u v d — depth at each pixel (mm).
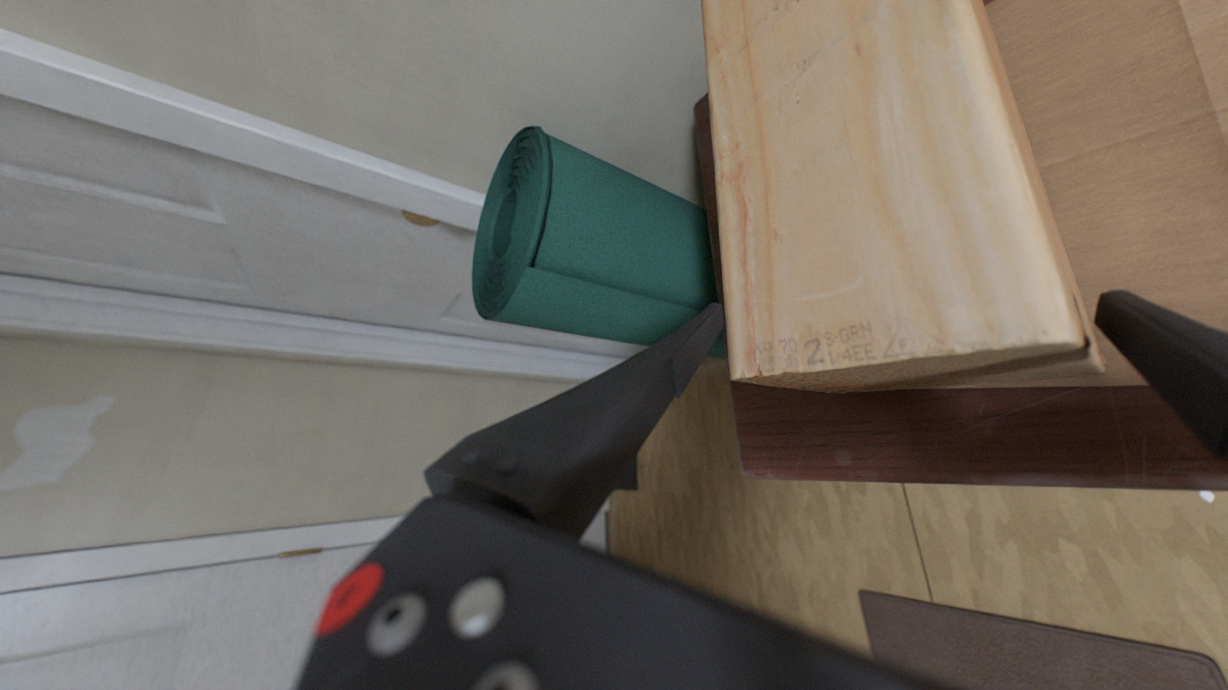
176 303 901
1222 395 63
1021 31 162
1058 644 624
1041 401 145
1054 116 151
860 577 861
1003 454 151
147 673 865
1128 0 140
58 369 908
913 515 803
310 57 304
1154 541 571
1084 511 627
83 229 652
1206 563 536
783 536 1013
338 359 1103
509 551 51
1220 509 534
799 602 957
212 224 646
